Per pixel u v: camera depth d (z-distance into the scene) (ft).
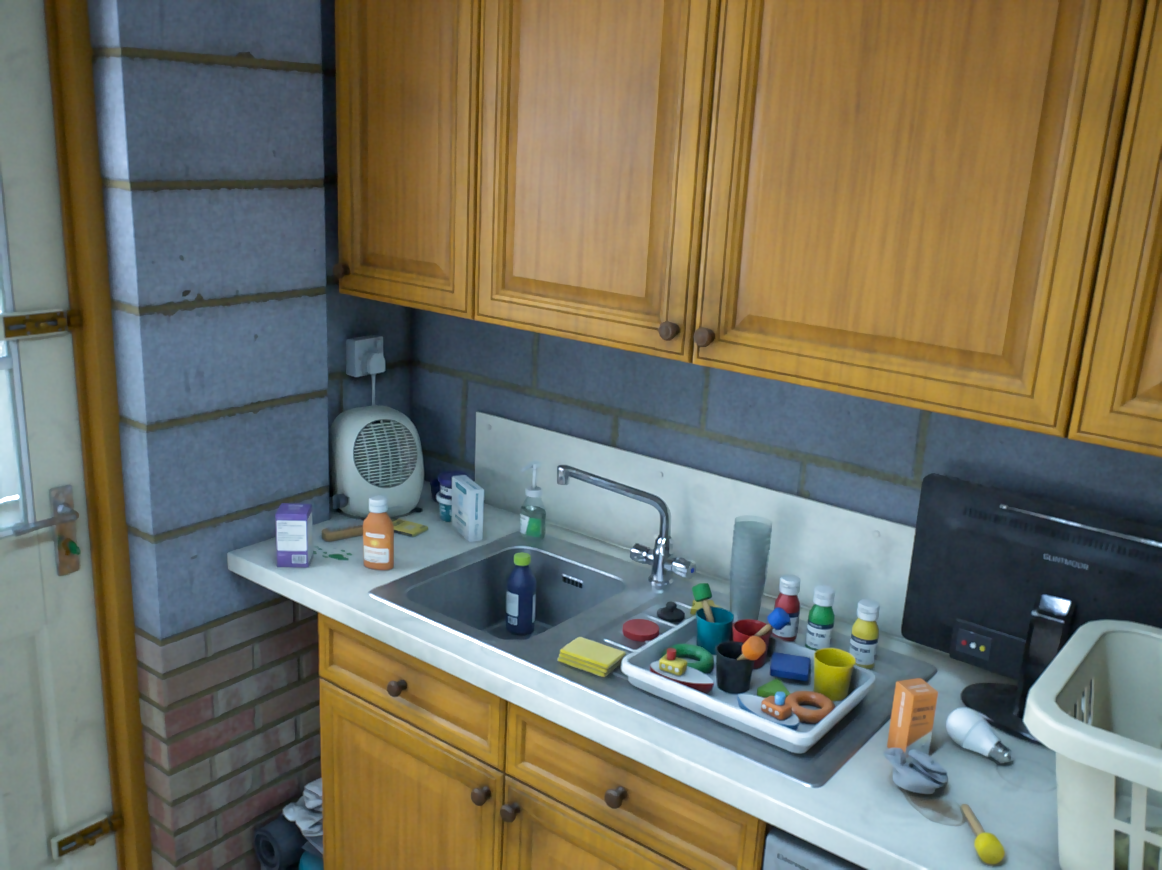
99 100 6.297
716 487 7.187
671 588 7.121
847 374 5.364
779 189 5.406
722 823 5.258
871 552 6.581
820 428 6.675
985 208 4.812
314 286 7.484
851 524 6.628
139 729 7.485
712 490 7.211
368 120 7.118
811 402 6.678
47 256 6.508
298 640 8.059
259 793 8.074
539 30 6.125
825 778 5.100
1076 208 4.575
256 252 7.054
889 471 6.449
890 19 4.908
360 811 7.105
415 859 6.834
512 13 6.253
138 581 7.129
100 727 7.478
